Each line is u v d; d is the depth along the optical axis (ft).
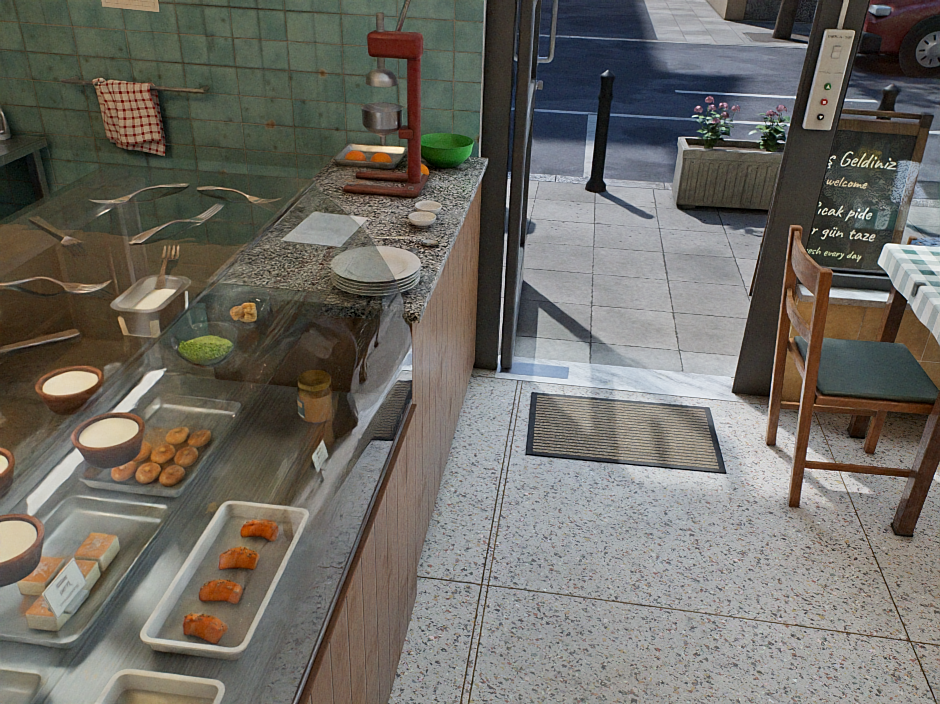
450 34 9.497
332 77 9.912
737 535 8.879
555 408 10.904
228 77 10.087
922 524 9.153
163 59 10.095
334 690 4.696
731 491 9.532
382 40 8.057
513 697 7.011
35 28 10.138
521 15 9.517
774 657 7.481
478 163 9.743
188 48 9.989
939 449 8.415
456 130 10.006
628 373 11.791
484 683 7.123
